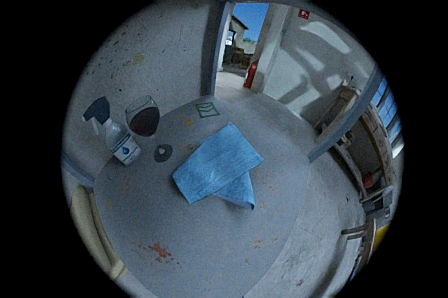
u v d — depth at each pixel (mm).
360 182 579
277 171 343
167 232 173
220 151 323
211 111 463
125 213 148
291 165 373
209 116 436
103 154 182
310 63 662
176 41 181
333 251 259
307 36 345
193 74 408
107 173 176
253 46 2990
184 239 176
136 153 244
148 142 301
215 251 174
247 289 99
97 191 113
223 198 257
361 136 603
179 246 160
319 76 708
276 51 778
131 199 181
